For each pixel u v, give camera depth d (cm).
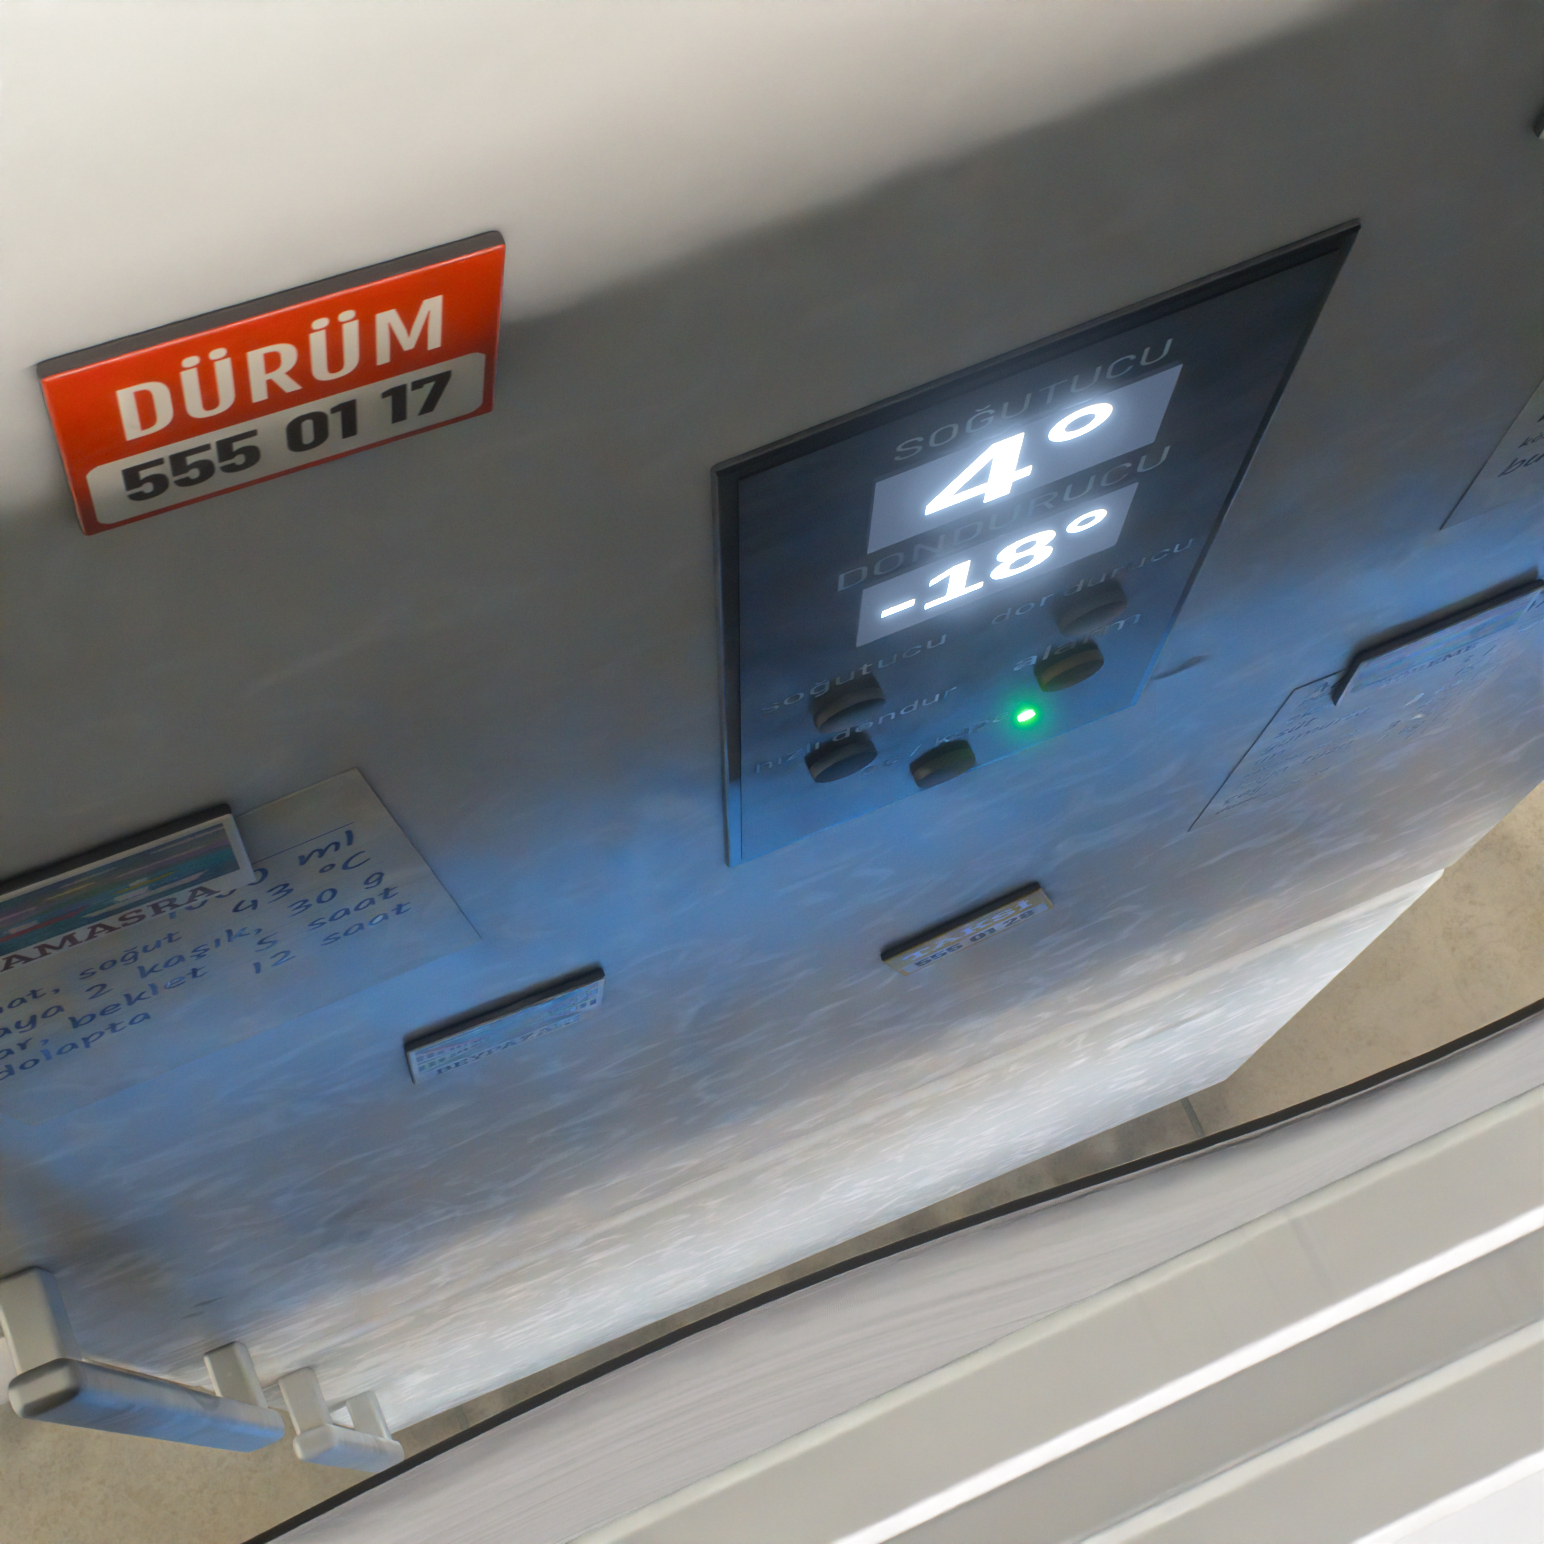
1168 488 51.6
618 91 30.1
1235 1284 22.6
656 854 62.8
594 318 35.2
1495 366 53.7
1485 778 104.5
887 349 40.1
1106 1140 194.2
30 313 29.4
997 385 42.8
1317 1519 22.0
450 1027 70.9
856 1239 191.9
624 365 36.9
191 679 41.1
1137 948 109.1
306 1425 124.9
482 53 28.2
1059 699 63.7
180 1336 101.7
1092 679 63.2
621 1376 23.3
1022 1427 22.2
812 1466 22.1
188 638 39.6
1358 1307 22.6
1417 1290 23.2
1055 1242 27.7
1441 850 119.1
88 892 47.5
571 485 40.1
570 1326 159.6
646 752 54.7
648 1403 28.6
